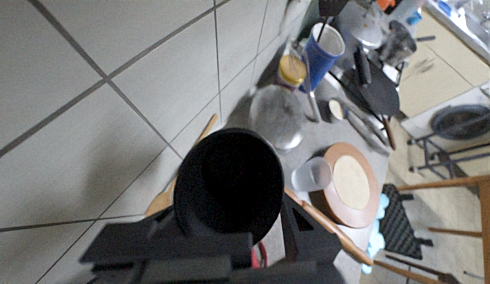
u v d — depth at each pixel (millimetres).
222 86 311
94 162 155
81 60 101
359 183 428
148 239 66
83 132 129
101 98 126
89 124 129
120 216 255
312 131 503
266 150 108
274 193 120
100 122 137
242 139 106
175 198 88
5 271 134
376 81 637
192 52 187
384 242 1184
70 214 163
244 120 465
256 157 134
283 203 116
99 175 169
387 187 1137
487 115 1242
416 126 1826
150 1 117
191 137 323
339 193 405
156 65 155
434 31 1276
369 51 782
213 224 120
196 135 339
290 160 453
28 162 106
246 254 64
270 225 116
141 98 162
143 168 236
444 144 1723
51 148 114
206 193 142
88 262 60
